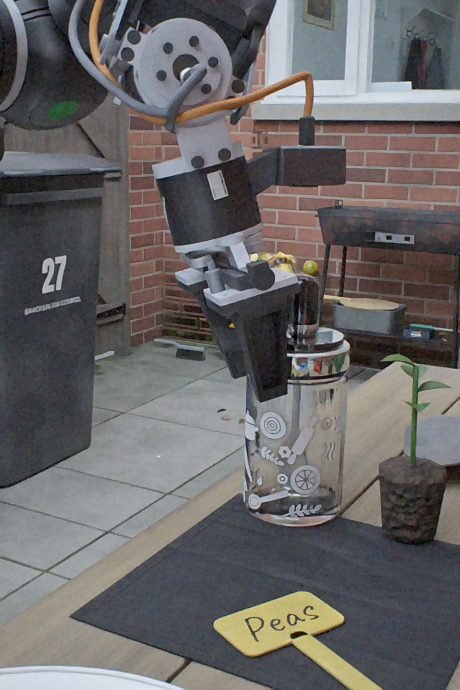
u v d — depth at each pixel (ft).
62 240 9.138
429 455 2.103
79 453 10.092
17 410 8.958
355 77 13.247
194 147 1.595
